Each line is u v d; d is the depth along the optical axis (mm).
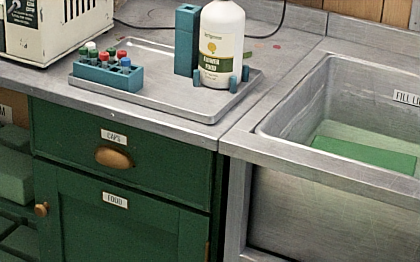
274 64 1864
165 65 1822
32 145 1833
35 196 1908
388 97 1903
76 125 1748
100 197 1808
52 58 1784
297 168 1501
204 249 1730
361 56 1927
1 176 2009
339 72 1935
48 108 1765
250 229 1693
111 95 1682
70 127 1758
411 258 1537
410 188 1436
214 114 1595
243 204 1621
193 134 1579
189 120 1616
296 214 1619
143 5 2150
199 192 1668
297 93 1761
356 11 1980
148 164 1700
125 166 1709
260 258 1674
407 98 1881
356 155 1717
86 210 1858
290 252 1667
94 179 1793
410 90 1869
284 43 1972
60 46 1799
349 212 1559
